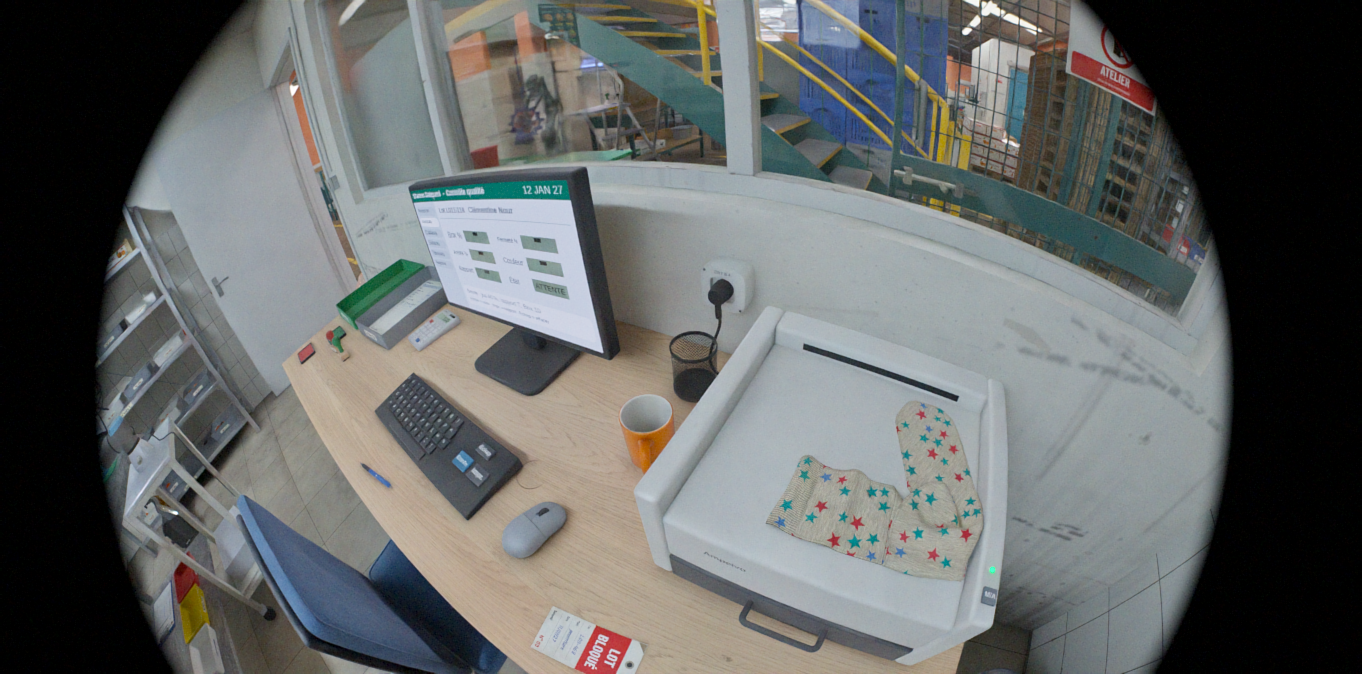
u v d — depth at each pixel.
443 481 0.648
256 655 0.847
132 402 0.930
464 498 0.620
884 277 0.564
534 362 0.858
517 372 0.840
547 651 0.447
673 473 0.416
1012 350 0.488
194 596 0.729
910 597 0.308
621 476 0.652
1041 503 0.587
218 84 0.983
